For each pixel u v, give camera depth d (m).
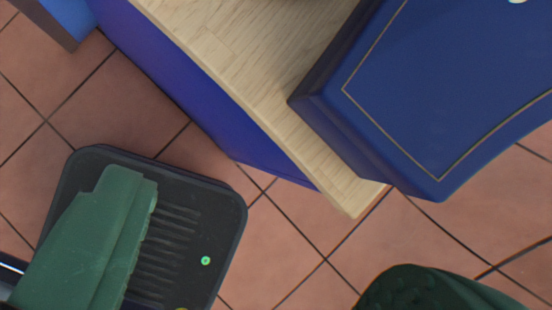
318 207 1.119
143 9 0.455
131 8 0.577
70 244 0.064
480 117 0.246
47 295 0.054
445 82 0.253
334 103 0.275
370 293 0.081
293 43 0.400
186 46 0.431
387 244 1.047
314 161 0.382
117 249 0.065
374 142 0.263
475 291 0.064
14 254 1.338
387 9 0.269
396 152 0.257
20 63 1.402
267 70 0.404
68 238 0.065
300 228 1.126
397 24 0.266
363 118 0.267
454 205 1.013
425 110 0.255
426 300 0.066
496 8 0.250
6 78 1.409
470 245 0.996
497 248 0.984
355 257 1.067
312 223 1.118
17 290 0.055
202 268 0.961
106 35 1.306
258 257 1.150
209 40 0.423
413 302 0.069
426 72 0.257
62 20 1.104
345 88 0.273
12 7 1.431
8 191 1.366
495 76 0.246
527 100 0.241
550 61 0.241
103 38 1.345
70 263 0.060
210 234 0.967
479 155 0.243
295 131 0.390
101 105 1.324
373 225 1.064
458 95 0.250
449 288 0.064
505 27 0.248
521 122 0.241
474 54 0.250
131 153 1.197
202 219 0.976
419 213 1.033
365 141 0.271
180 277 0.971
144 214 0.073
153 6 0.441
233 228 0.954
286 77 0.398
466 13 0.254
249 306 1.135
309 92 0.308
